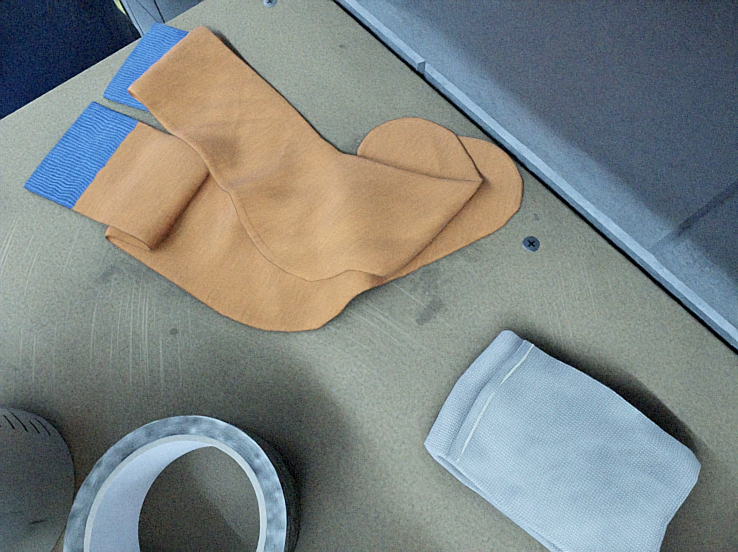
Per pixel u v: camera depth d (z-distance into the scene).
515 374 0.281
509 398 0.276
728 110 0.230
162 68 0.372
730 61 0.216
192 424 0.248
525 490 0.259
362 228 0.319
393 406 0.300
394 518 0.279
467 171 0.352
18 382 0.307
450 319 0.319
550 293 0.325
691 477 0.262
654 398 0.301
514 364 0.282
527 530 0.272
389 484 0.285
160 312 0.322
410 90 0.383
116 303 0.325
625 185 0.308
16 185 0.356
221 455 0.291
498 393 0.276
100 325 0.320
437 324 0.318
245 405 0.301
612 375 0.306
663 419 0.297
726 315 0.310
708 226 0.279
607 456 0.261
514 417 0.274
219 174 0.349
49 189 0.351
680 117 0.251
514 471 0.263
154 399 0.303
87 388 0.306
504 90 0.339
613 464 0.260
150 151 0.357
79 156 0.360
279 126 0.368
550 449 0.265
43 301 0.326
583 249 0.335
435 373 0.307
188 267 0.328
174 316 0.321
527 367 0.282
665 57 0.238
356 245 0.315
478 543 0.274
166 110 0.368
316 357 0.311
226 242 0.328
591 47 0.265
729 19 0.206
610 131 0.291
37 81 0.533
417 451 0.291
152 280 0.330
